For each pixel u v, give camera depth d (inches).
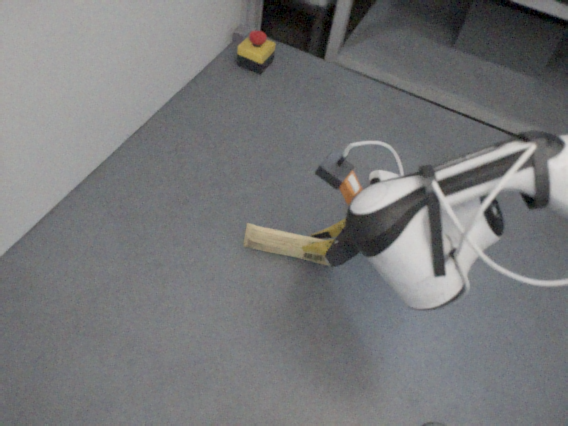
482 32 87.46
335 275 37.15
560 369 34.75
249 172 42.26
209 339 32.99
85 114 36.42
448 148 47.08
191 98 46.96
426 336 35.03
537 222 42.79
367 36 90.63
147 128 43.92
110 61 36.40
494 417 32.15
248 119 46.17
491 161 22.84
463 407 32.30
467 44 89.94
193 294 34.82
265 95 48.50
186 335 32.97
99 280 34.60
